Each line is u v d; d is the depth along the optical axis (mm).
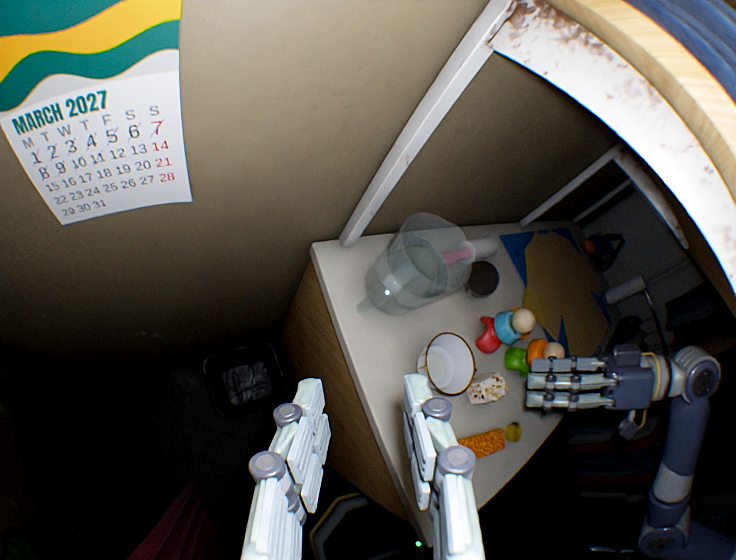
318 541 667
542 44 126
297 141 247
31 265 173
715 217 62
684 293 872
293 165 277
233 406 983
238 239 364
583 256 974
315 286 510
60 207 153
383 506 449
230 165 239
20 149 79
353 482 594
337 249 468
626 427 214
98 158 145
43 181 118
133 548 465
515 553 1038
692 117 52
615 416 1029
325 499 881
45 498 329
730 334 470
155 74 119
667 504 124
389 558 672
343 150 284
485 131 322
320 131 246
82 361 513
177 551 305
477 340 496
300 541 79
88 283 273
